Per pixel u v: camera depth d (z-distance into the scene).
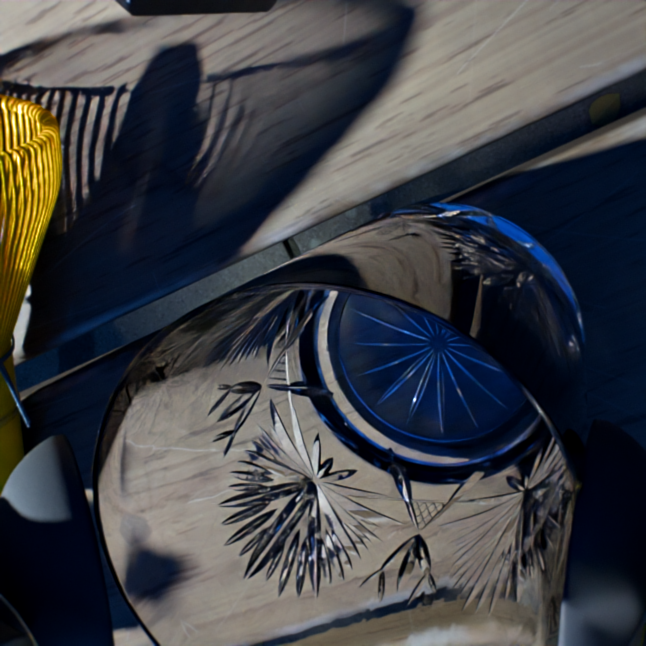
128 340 1.139
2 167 0.226
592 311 0.241
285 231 0.258
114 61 0.258
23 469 0.157
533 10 0.226
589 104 0.932
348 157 0.248
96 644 0.147
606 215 0.234
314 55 0.243
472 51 0.233
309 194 0.253
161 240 0.268
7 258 0.241
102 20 0.256
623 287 0.238
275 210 0.257
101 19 0.256
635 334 0.240
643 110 0.238
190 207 0.263
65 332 0.285
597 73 0.226
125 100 0.260
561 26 0.226
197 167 0.259
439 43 0.234
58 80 0.264
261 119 0.251
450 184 0.988
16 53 0.265
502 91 0.233
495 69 0.232
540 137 0.952
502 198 0.240
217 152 0.257
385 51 0.238
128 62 0.257
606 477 0.150
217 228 0.263
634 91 0.918
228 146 0.256
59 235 0.276
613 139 0.230
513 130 0.237
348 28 0.239
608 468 0.151
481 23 0.230
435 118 0.239
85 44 0.259
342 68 0.242
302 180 0.253
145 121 0.260
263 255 1.064
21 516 0.150
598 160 0.231
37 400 0.294
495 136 0.238
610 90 0.924
